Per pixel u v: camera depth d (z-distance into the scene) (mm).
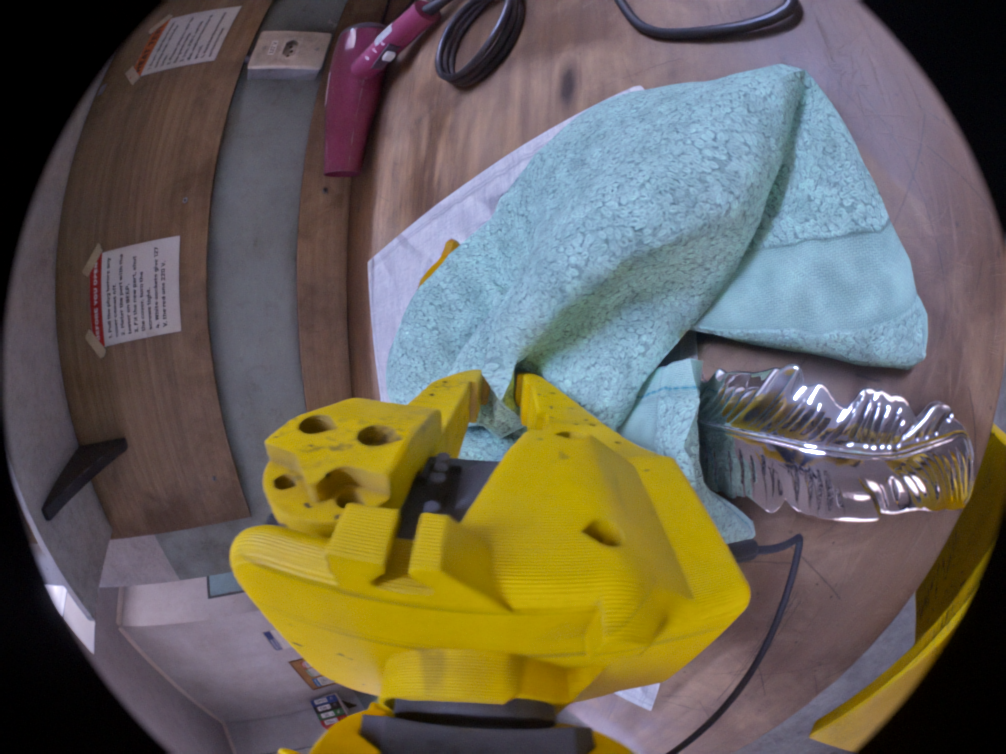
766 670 88
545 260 89
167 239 262
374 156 344
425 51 236
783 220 68
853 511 59
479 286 141
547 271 88
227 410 388
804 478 72
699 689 116
